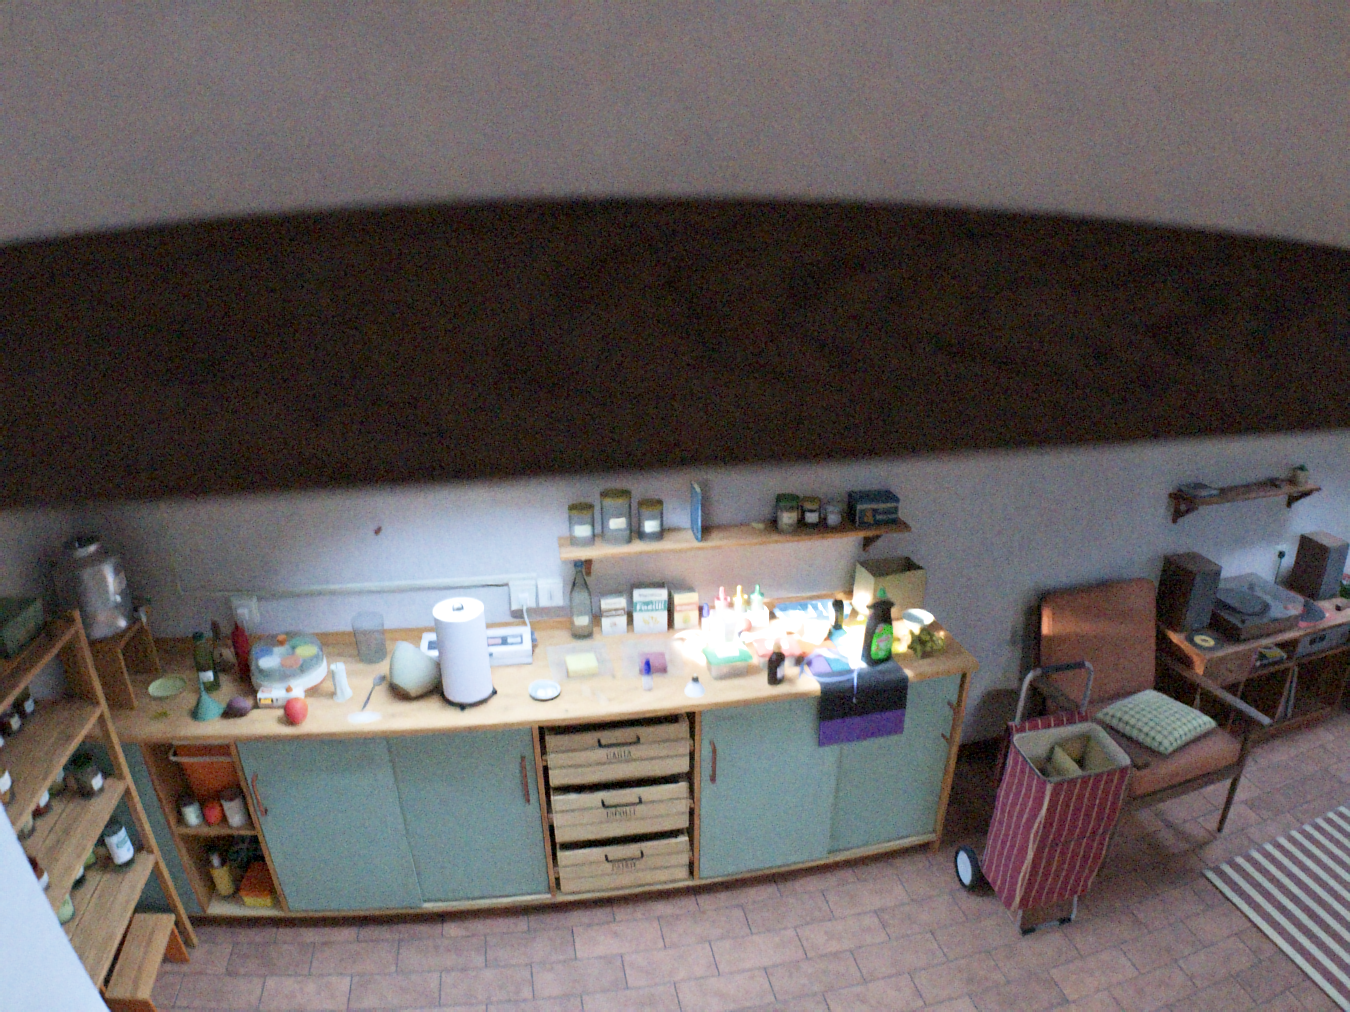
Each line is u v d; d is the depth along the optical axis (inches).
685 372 23.19
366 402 21.63
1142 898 100.29
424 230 20.66
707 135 18.11
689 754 103.53
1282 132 17.33
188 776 92.13
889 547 121.15
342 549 104.82
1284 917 91.23
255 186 18.02
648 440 23.55
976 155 19.66
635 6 12.78
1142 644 125.54
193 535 99.99
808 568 119.35
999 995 87.66
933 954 95.34
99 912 74.53
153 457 20.75
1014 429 25.89
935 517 121.32
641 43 13.99
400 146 17.14
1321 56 13.45
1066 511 126.33
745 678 101.55
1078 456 123.80
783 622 113.18
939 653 106.32
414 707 93.77
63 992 41.94
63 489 20.37
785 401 24.03
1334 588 133.34
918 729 107.29
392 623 109.17
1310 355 27.97
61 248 18.59
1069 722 99.96
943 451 25.57
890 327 24.01
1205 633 125.31
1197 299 26.03
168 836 89.00
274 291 20.27
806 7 13.05
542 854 101.29
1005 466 121.37
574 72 14.84
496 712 93.56
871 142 18.83
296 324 20.64
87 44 11.05
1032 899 95.50
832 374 24.08
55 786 76.84
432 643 103.80
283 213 19.75
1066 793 90.10
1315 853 101.94
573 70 14.76
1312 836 105.67
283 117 15.00
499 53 13.86
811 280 23.13
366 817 93.62
